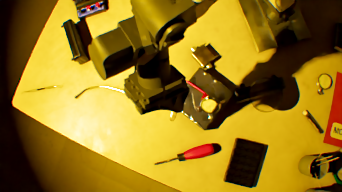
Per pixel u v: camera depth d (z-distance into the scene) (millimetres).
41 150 1646
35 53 857
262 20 765
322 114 712
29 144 1664
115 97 795
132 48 369
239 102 727
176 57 793
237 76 762
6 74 1778
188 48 793
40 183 1610
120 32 367
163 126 764
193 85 716
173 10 324
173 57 794
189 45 794
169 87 459
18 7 1869
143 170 750
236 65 768
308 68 740
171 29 334
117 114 786
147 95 448
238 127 739
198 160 737
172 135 757
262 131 728
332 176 675
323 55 739
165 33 340
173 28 333
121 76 804
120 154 766
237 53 773
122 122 780
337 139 688
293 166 700
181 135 754
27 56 1775
